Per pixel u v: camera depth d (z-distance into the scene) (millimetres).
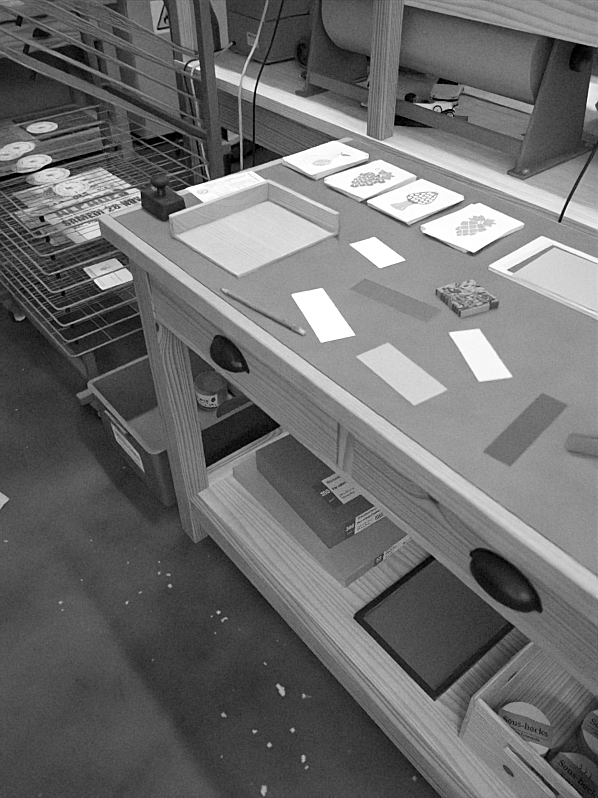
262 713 1444
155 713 1446
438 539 858
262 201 1255
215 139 1854
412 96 1535
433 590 1456
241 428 1891
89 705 1461
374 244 1140
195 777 1350
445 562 871
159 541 1787
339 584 1474
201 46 1701
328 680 1497
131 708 1455
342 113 1635
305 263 1095
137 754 1384
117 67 3455
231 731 1416
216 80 1878
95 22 3281
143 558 1747
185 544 1779
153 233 1179
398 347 922
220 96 1948
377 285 1041
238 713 1444
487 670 1323
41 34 3135
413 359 901
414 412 822
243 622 1606
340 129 1572
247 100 1805
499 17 1199
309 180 1341
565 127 1371
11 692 1484
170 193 1229
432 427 802
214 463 1752
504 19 1193
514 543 688
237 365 1077
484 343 925
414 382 864
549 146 1369
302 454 1628
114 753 1386
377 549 1498
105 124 2383
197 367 2164
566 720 1239
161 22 3499
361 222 1202
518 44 1256
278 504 1598
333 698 1466
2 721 1437
